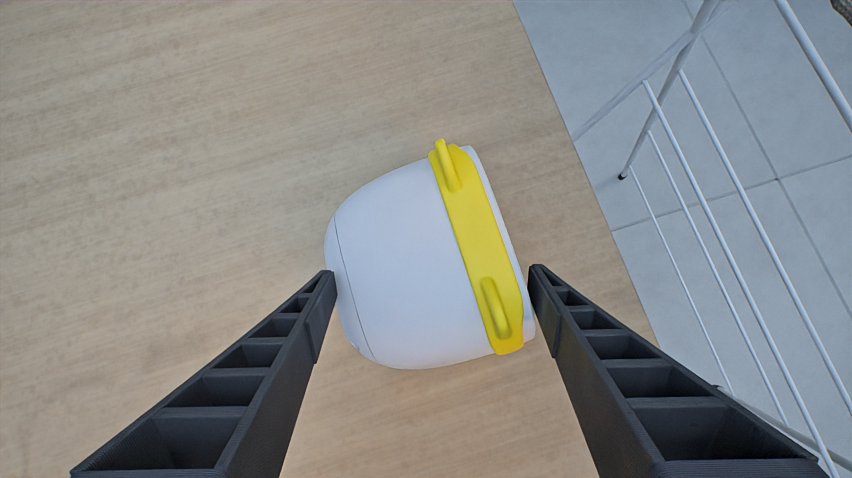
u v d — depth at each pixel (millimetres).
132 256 229
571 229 226
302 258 227
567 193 231
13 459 208
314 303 126
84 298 225
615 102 636
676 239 1096
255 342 106
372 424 207
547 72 1211
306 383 116
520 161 235
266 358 108
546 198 230
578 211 228
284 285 224
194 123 246
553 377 210
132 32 261
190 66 254
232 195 235
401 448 205
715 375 1021
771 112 1166
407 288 139
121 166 241
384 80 249
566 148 236
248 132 244
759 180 1125
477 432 205
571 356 107
